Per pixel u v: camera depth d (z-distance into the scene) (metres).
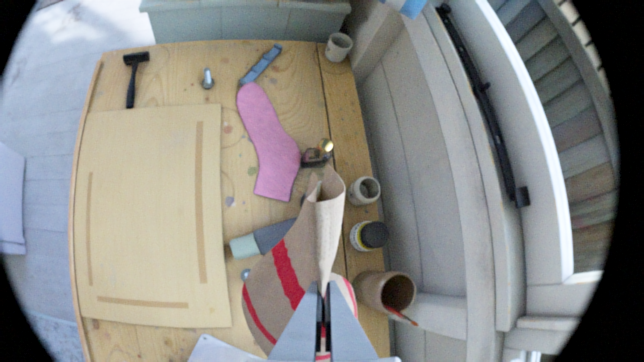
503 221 0.222
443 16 0.288
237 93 0.489
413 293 0.354
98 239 0.364
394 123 0.508
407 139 0.468
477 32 0.260
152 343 0.342
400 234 0.495
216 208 0.426
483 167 0.251
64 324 0.788
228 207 0.439
